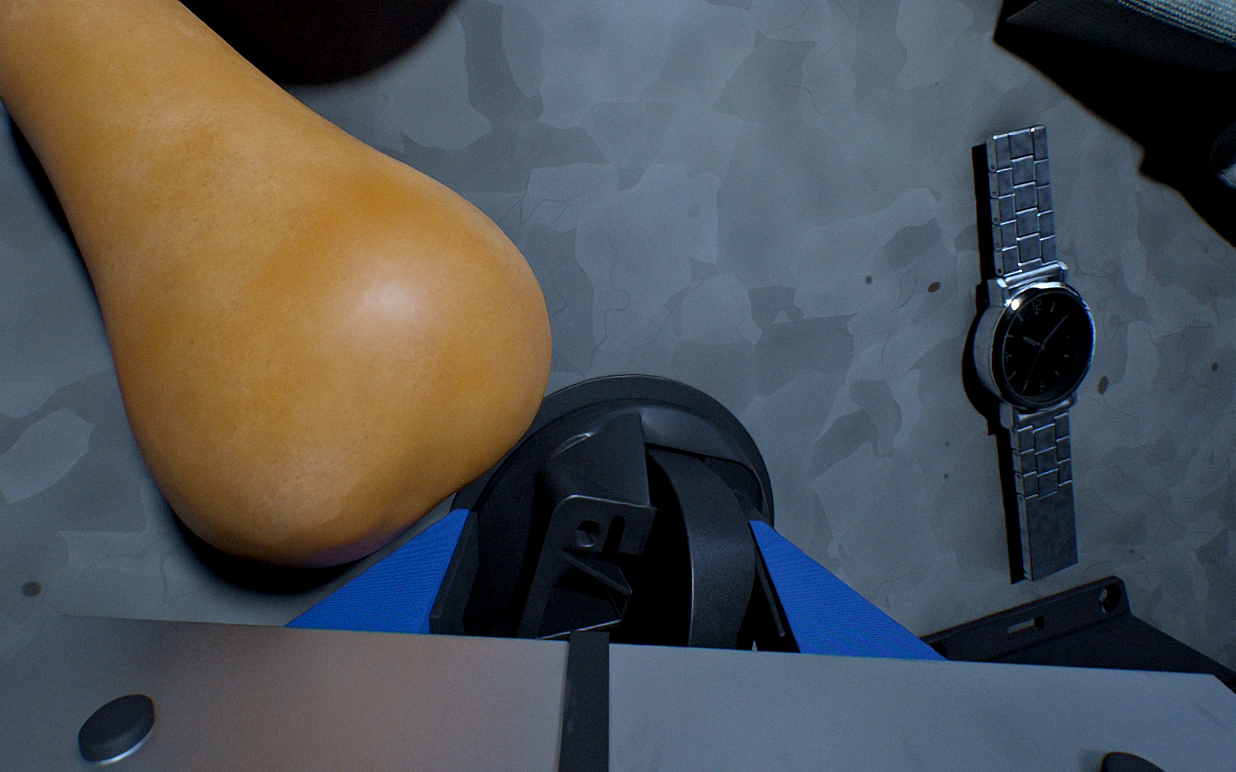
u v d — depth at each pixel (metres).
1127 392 0.202
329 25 0.131
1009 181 0.173
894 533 0.184
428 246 0.086
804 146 0.163
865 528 0.182
